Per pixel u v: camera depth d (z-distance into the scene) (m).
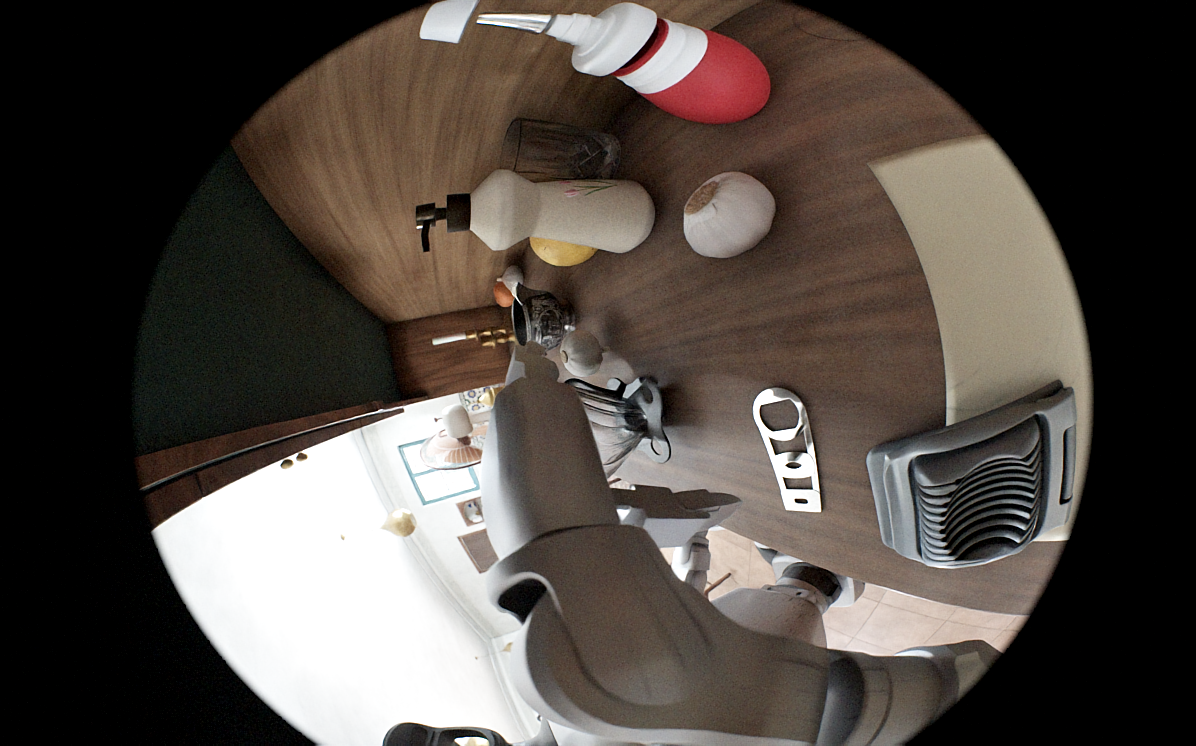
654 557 0.067
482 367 0.798
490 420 0.119
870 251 0.078
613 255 0.249
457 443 1.071
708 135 0.111
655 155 0.154
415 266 0.390
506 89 0.099
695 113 0.080
